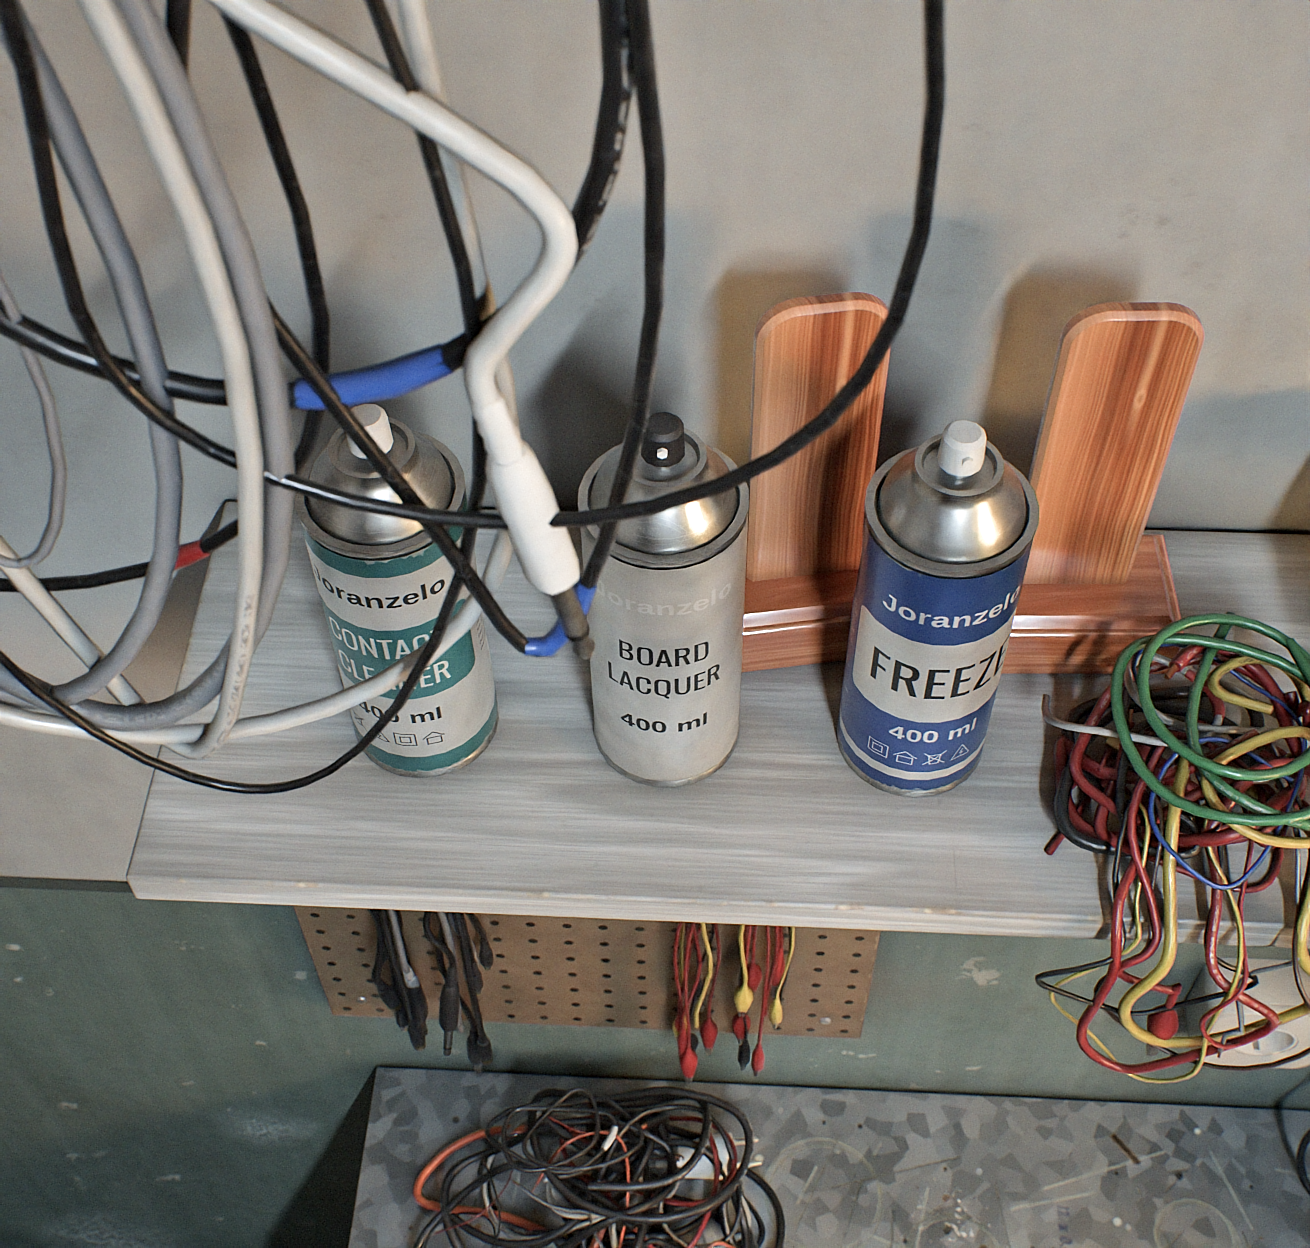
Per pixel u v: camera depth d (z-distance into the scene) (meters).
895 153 0.718
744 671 0.832
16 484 0.914
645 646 0.716
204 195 0.334
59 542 0.950
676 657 0.720
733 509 0.685
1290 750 0.767
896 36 0.675
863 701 0.756
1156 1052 0.817
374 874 0.773
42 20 0.691
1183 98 0.689
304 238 0.364
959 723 0.749
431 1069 1.478
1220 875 0.745
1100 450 0.746
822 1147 1.423
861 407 0.739
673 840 0.780
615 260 0.771
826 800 0.791
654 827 0.784
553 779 0.801
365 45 0.692
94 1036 1.464
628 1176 1.313
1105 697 0.784
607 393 0.836
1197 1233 1.376
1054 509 0.776
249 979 1.361
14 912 1.295
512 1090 1.458
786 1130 1.433
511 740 0.814
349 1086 1.517
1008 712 0.818
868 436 0.753
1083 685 0.826
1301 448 0.838
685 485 0.664
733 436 0.854
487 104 0.710
